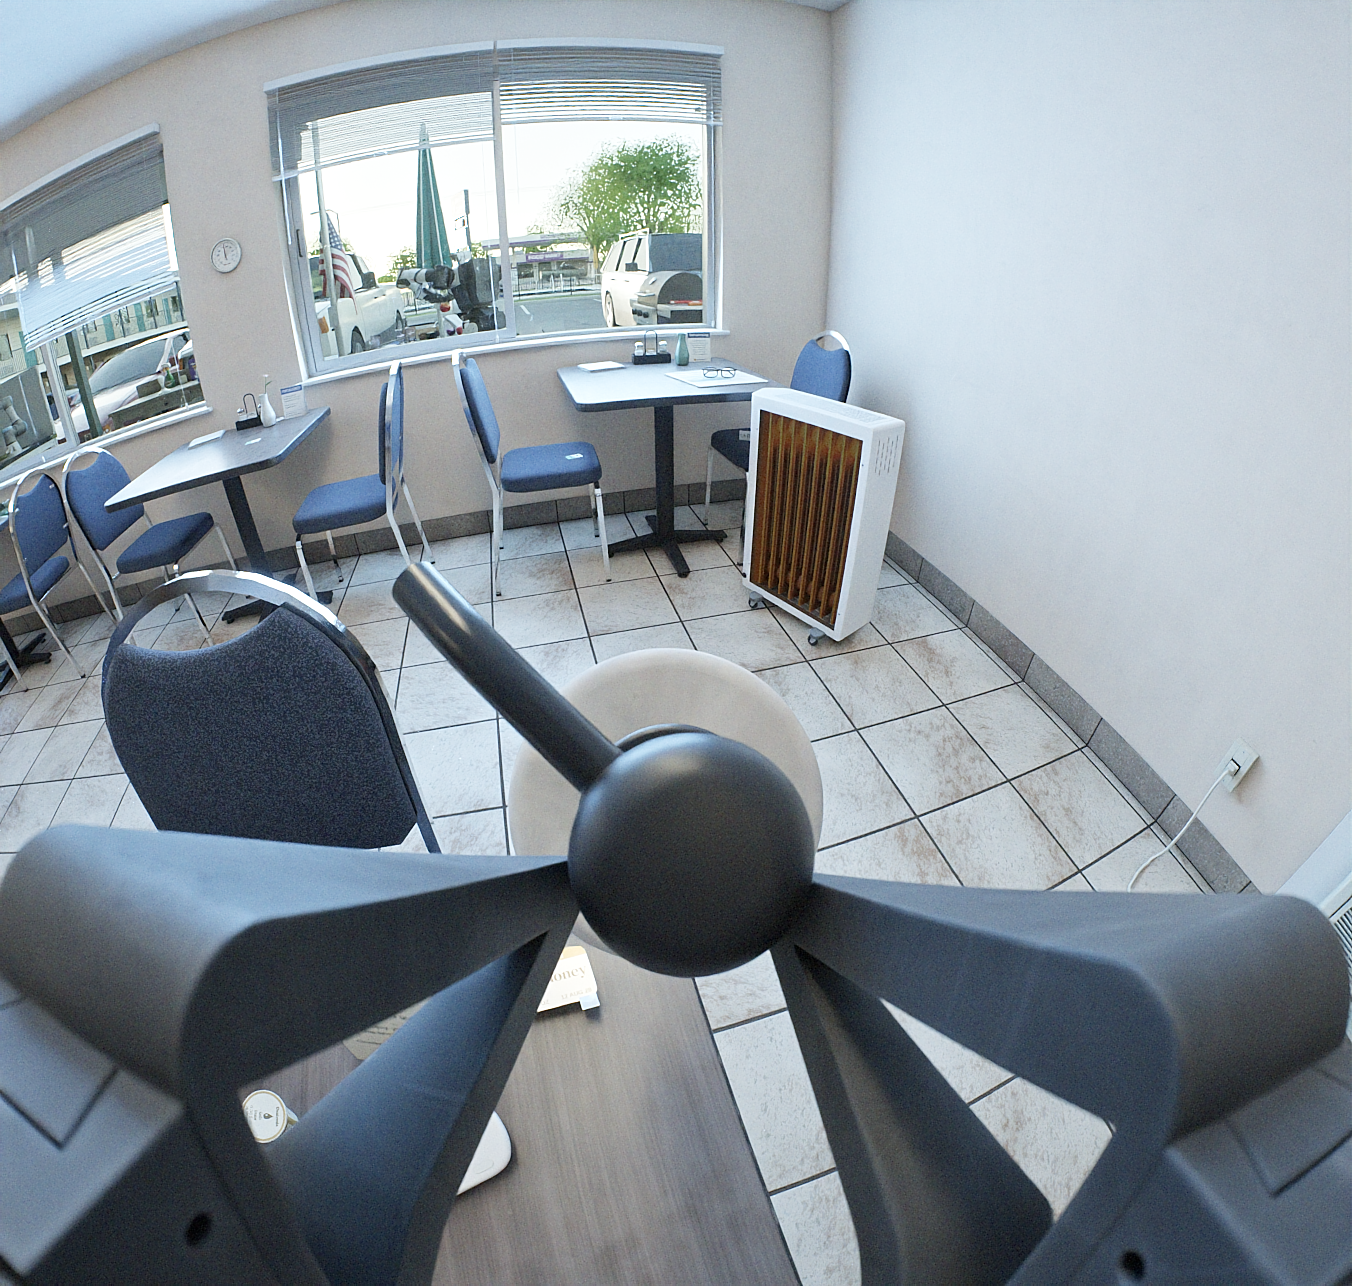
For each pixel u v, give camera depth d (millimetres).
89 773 1385
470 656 70
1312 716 739
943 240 1630
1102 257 1065
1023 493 1612
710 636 1990
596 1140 275
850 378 2059
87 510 1562
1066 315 1255
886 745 1544
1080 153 979
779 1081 851
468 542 2644
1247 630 911
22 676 1810
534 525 2765
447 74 1521
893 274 1954
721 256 2265
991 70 1101
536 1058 320
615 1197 244
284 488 2313
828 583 1839
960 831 1284
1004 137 1194
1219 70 486
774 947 80
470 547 2600
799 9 1603
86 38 660
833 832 1319
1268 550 829
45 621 1621
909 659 1856
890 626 2016
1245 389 798
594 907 60
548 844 114
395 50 1417
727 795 61
